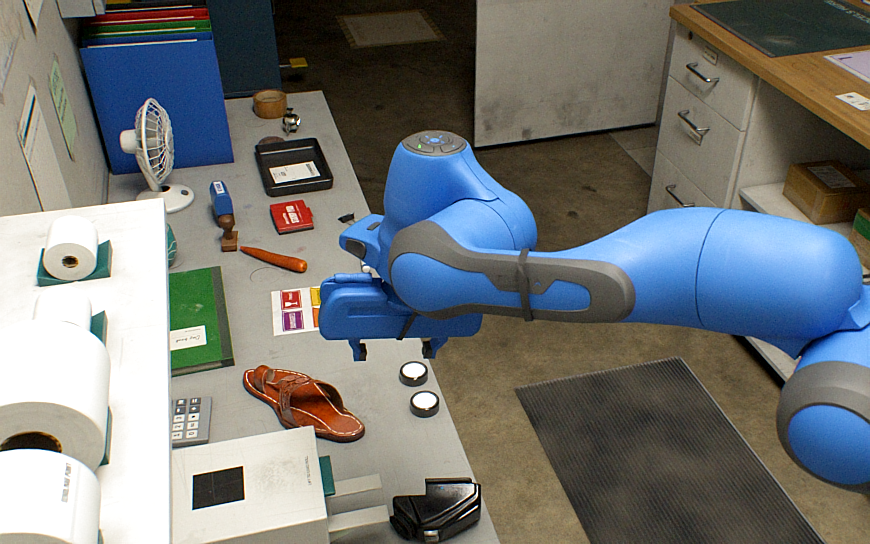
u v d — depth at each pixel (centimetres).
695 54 271.0
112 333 90.3
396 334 107.1
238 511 113.4
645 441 246.9
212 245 191.4
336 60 483.6
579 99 389.6
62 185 158.0
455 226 85.8
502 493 231.9
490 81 371.7
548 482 235.1
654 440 247.2
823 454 66.9
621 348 281.1
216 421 147.1
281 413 145.9
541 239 334.4
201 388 153.8
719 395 263.5
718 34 254.3
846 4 272.7
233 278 181.1
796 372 70.4
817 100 216.2
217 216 195.3
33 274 98.9
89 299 89.8
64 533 59.7
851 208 245.5
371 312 104.2
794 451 69.4
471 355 277.8
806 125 257.9
